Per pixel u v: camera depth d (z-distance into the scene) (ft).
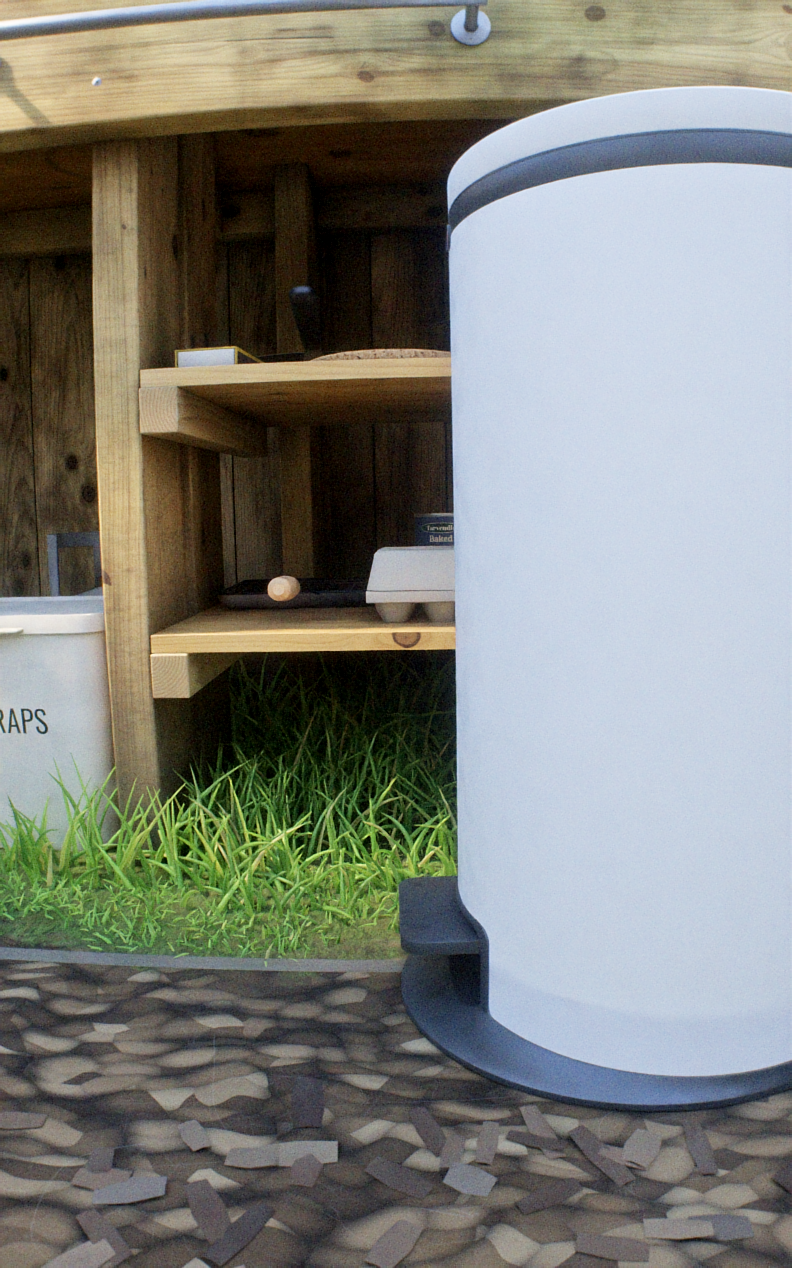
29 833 2.859
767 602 1.544
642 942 1.662
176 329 3.124
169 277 3.023
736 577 1.537
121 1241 1.334
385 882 2.749
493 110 2.509
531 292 1.621
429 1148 1.575
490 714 1.843
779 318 1.477
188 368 2.718
